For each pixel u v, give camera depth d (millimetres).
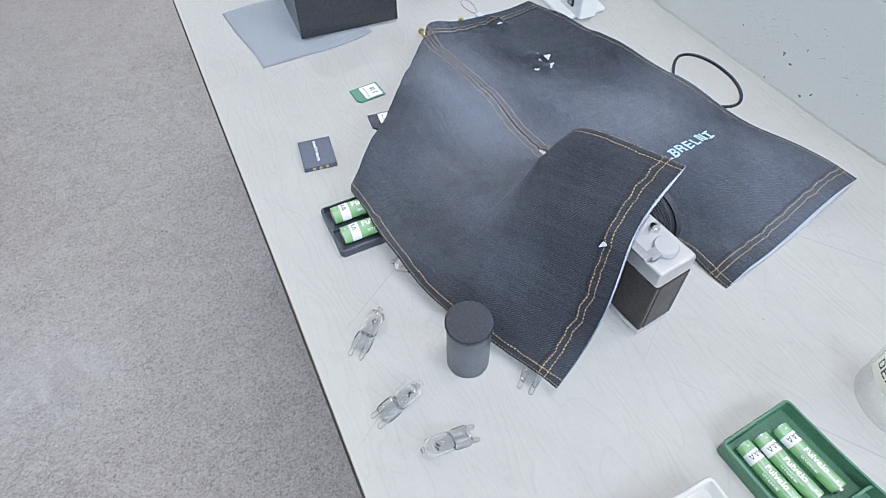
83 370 1274
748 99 627
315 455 1152
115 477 1131
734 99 627
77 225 1536
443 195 525
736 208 523
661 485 380
